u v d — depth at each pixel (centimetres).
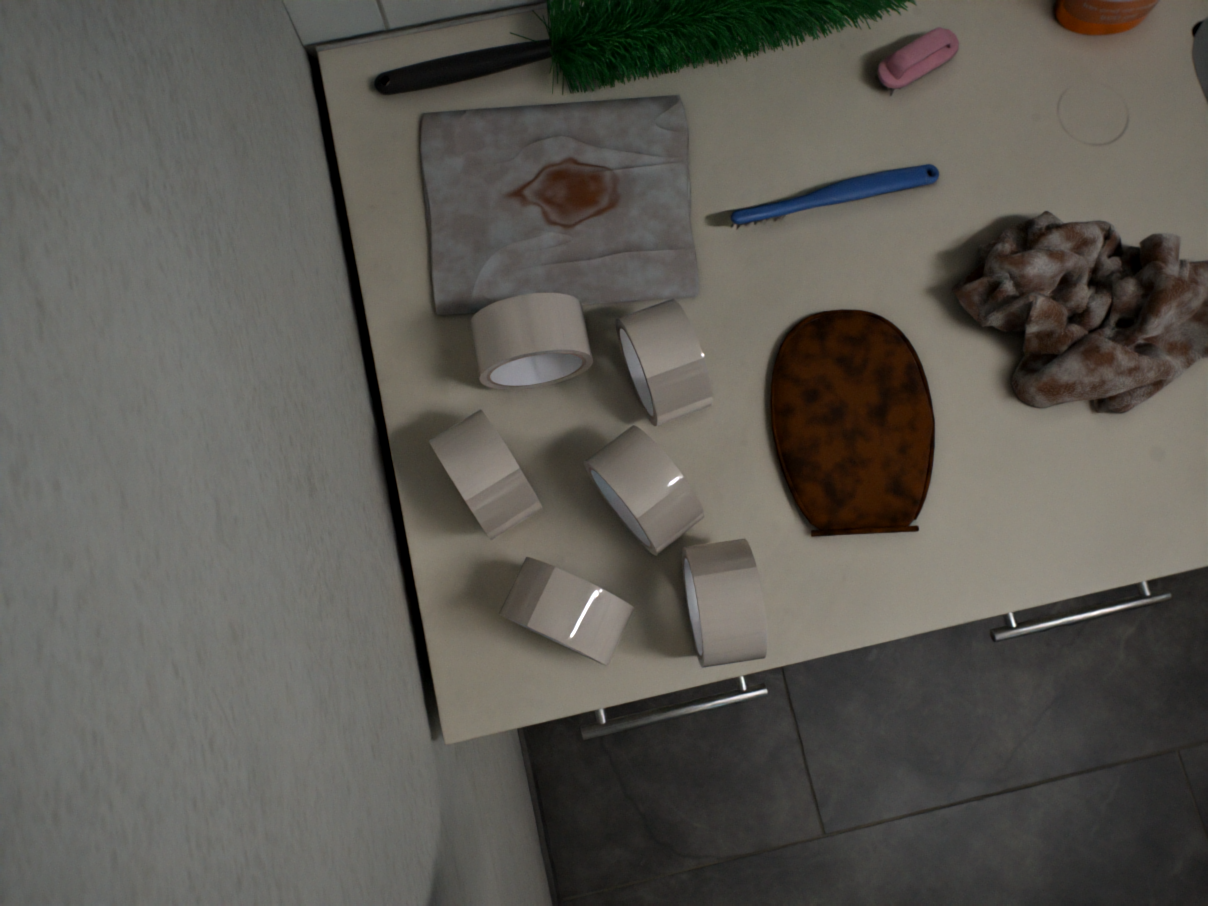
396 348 90.2
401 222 92.9
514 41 97.2
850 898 164.7
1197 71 97.2
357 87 95.9
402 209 93.2
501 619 85.1
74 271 35.3
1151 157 95.3
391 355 90.1
